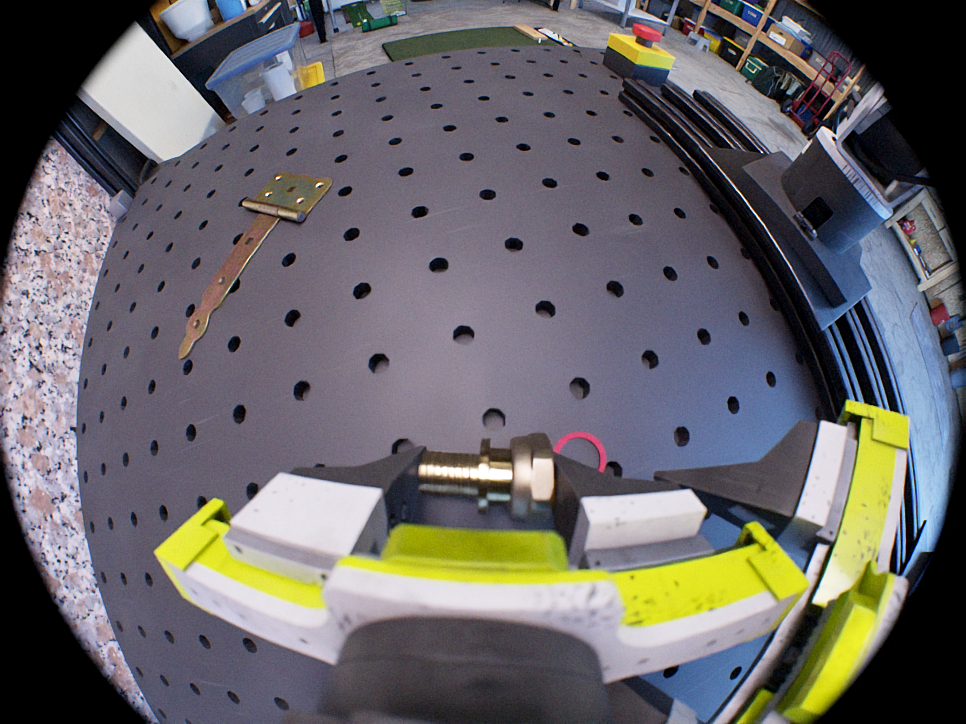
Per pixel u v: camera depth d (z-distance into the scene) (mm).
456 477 132
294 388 172
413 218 206
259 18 818
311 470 97
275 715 102
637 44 246
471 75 277
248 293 190
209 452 157
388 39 2025
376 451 162
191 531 63
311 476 93
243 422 164
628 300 189
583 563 75
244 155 244
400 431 165
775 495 70
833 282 146
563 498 106
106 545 124
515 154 228
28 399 93
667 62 252
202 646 113
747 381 174
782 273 185
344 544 64
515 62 293
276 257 199
